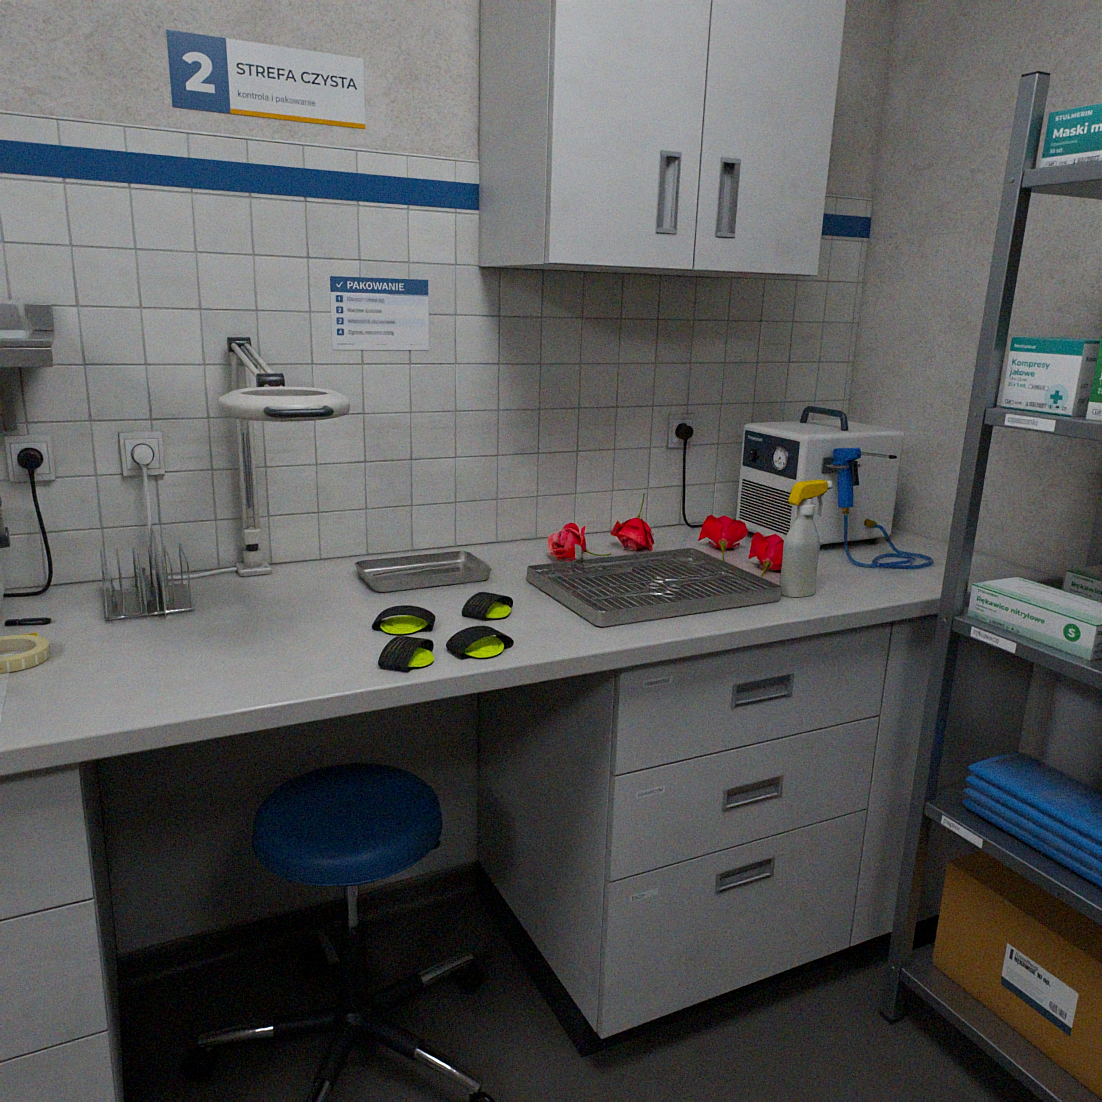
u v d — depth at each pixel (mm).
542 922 1926
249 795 1952
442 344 1915
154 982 1975
